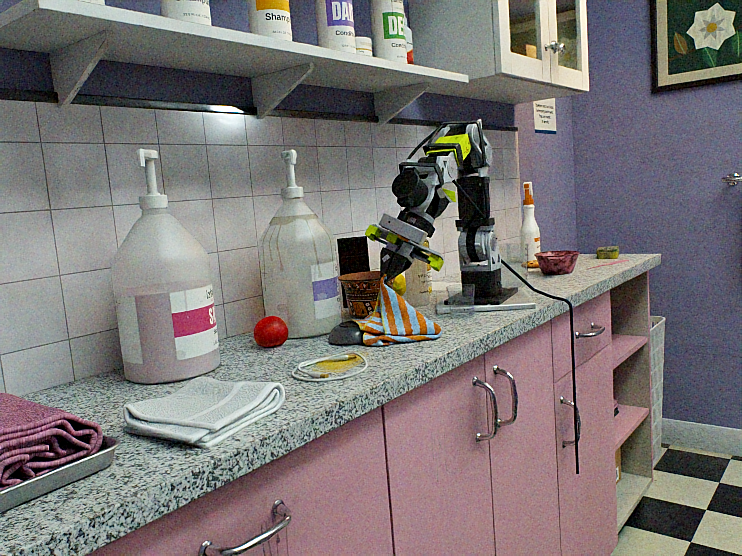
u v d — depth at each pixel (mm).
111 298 1118
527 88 1978
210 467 687
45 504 614
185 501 663
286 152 1261
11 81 991
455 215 2028
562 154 2731
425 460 1055
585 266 1955
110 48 1032
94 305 1094
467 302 1312
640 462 2245
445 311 1390
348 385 922
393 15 1522
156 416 779
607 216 2779
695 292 2605
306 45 1187
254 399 808
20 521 583
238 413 766
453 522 1130
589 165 2794
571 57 2185
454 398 1125
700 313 2605
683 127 2542
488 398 1225
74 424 725
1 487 628
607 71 2689
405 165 1241
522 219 2433
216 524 720
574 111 2800
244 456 724
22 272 1001
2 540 551
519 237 2395
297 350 1161
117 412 881
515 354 1314
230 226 1322
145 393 963
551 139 2636
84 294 1080
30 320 1011
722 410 2607
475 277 1443
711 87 2461
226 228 1313
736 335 2535
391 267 1221
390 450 978
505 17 1685
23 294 1002
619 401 2259
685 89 2517
